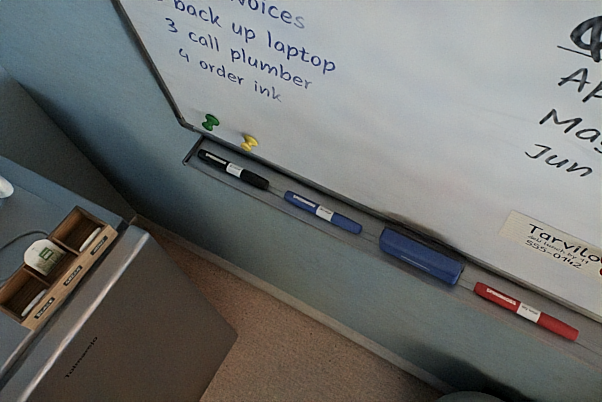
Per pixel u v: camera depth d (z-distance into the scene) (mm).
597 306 777
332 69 635
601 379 1022
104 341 1145
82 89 1193
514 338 1081
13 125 1431
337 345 1821
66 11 918
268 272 1720
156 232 2047
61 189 1183
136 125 1208
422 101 599
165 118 1085
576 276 739
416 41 530
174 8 708
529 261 770
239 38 685
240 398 1780
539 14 441
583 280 739
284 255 1462
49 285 1046
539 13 440
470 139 611
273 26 628
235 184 959
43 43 1087
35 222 1154
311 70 660
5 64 1319
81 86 1181
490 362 1282
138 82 1006
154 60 861
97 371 1170
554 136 542
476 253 833
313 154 842
